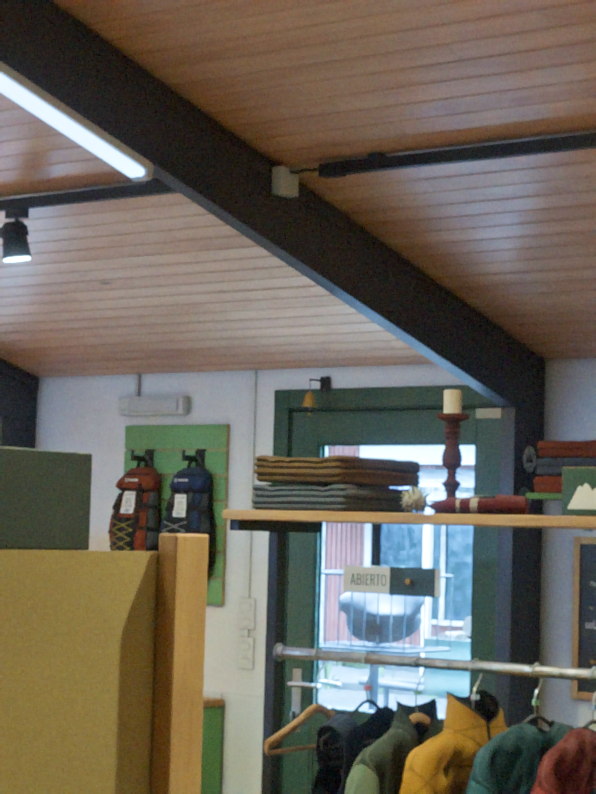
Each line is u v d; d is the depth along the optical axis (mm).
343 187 5644
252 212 5469
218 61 4996
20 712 1918
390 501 4390
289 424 7430
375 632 7151
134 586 2056
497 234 5764
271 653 4480
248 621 7470
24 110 5535
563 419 6726
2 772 1897
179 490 7574
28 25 4769
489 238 5806
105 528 7959
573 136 4988
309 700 7284
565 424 6720
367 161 5371
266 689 4481
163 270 6632
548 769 3811
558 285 6072
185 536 2083
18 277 7000
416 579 7042
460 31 4598
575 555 6635
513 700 6566
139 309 7094
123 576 2043
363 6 4569
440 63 4780
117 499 7739
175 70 5095
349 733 4200
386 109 5084
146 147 5112
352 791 4036
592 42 4530
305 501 4284
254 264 6406
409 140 5242
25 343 7794
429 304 6193
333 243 5779
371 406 7199
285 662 7370
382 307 5980
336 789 4280
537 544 6715
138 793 2055
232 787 7472
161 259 6529
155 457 7799
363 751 4075
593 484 4003
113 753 2025
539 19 4471
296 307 6748
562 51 4598
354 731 4217
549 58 4644
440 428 7024
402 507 4238
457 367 6322
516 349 6624
